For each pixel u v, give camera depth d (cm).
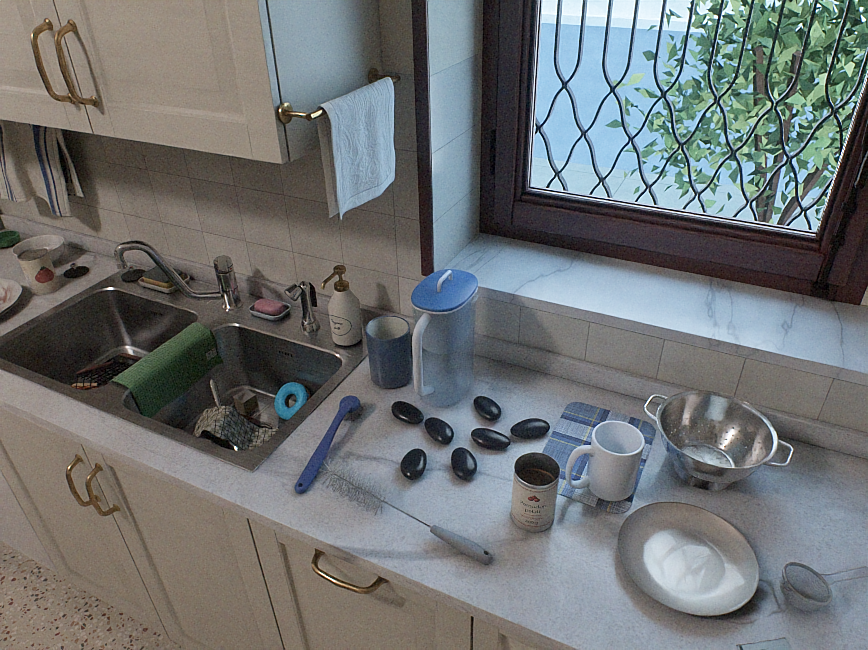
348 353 149.0
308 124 107.4
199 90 104.2
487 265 147.9
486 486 115.0
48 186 176.9
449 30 123.4
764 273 136.1
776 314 128.4
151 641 185.9
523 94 139.8
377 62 121.7
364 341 152.9
